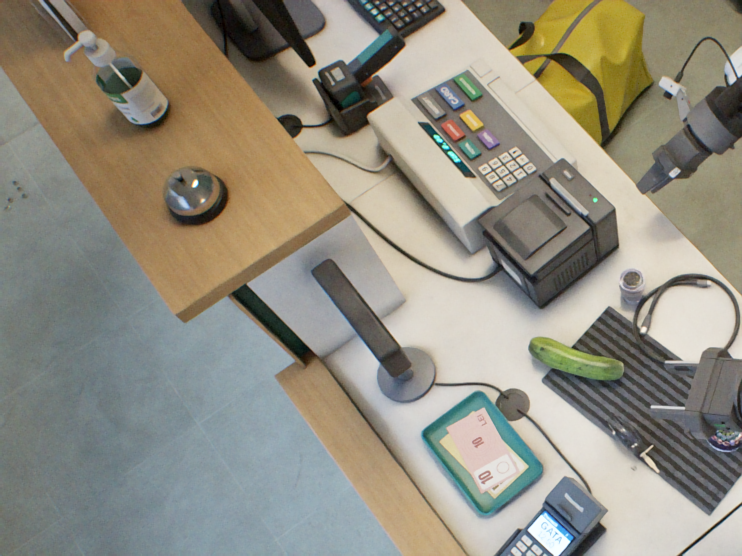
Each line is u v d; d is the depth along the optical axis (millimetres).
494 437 1439
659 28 2667
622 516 1398
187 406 2281
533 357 1491
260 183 1239
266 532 2167
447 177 1495
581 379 1472
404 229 1577
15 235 2458
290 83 1688
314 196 1231
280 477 2214
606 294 1528
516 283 1524
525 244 1404
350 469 1411
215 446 2243
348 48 1714
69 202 2491
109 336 2350
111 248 2440
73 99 1292
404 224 1581
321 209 1224
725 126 1370
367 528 2167
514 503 1407
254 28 1710
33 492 2210
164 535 2168
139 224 1220
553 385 1469
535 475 1417
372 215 1588
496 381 1477
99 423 2269
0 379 2313
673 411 1090
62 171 2526
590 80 2267
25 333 2357
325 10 1746
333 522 2173
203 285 1187
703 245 2417
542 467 1408
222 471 2221
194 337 2346
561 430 1447
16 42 1329
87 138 1269
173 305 1177
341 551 2149
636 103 2577
